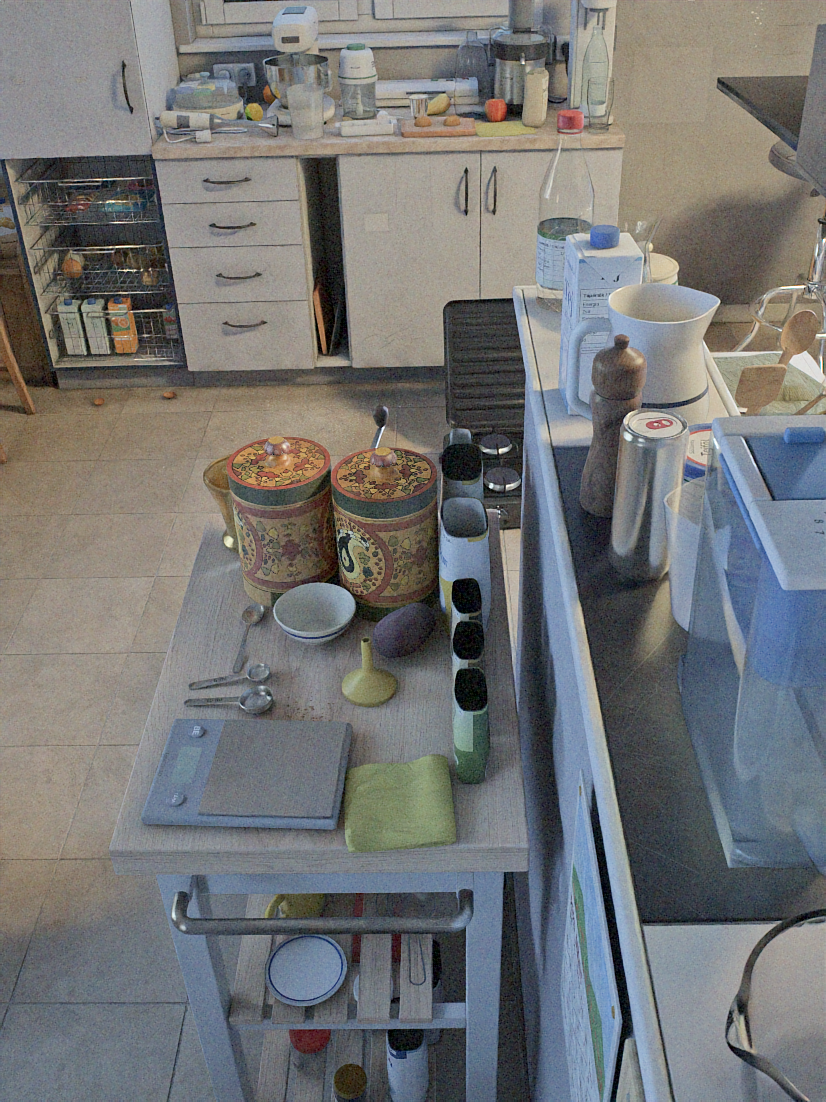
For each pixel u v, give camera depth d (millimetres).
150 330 4207
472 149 3452
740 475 633
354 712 1340
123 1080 1867
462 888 1207
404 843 1162
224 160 3497
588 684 854
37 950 2085
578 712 1047
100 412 3911
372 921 1175
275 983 1493
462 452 1524
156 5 3561
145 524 3301
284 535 1442
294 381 4032
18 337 4015
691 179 4089
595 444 1022
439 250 3666
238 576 1579
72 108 3415
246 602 1528
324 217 4172
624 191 4118
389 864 1183
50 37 3293
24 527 3305
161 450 3671
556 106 3758
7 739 2559
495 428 3522
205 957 1375
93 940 2101
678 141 4009
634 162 4055
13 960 2068
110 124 3443
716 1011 625
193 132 3578
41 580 3078
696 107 3938
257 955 1540
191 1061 1893
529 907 1709
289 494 1407
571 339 1056
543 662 1404
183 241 3654
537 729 1510
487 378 3511
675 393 1045
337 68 3871
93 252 3674
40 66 3342
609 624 916
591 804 964
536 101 3468
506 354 3492
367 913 1594
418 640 1389
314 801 1195
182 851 1174
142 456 3641
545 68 3866
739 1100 582
